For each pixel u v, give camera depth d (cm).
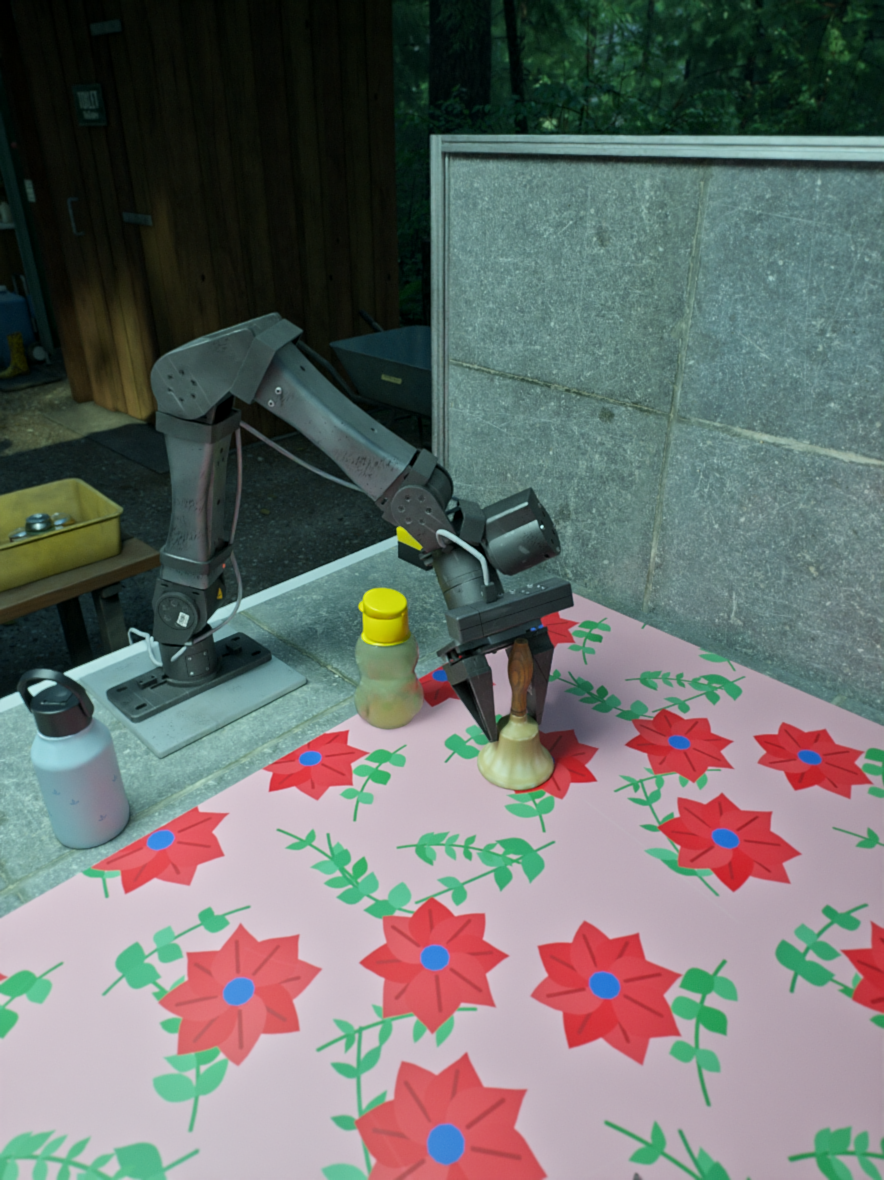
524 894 73.6
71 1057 60.6
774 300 89.5
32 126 422.8
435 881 74.9
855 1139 55.7
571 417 114.3
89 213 407.6
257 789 85.3
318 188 400.4
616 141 93.9
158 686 98.5
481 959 67.8
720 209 90.2
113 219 394.2
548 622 114.4
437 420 130.8
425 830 80.3
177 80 336.2
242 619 115.2
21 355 537.6
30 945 68.9
